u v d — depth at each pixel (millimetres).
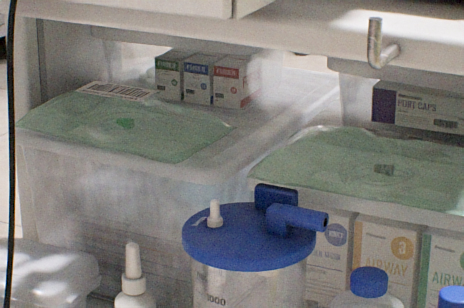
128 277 1013
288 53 2770
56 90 1229
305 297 1078
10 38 866
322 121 1153
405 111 1084
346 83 1287
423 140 1083
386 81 1104
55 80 1224
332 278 1056
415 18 783
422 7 816
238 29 805
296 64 2676
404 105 1082
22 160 1219
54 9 879
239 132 1117
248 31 801
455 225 1006
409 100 1078
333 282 1057
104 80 1321
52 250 1112
